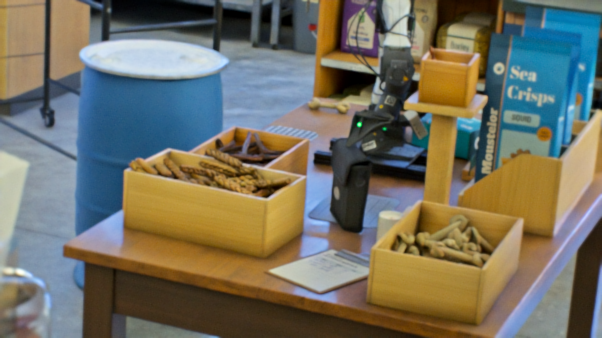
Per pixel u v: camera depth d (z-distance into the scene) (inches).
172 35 340.39
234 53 328.59
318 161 163.51
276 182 140.60
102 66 189.60
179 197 138.16
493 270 127.20
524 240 145.46
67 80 288.69
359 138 145.01
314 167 162.44
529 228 147.36
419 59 249.76
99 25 344.50
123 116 189.72
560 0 237.01
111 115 190.31
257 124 278.43
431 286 125.83
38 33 275.34
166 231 139.60
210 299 133.94
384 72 147.18
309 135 173.37
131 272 136.21
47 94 266.34
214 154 144.55
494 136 147.10
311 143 170.69
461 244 133.91
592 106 251.14
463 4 259.35
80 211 197.76
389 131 146.56
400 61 145.37
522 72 145.47
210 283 131.55
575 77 150.55
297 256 137.28
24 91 274.32
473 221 137.94
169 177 140.45
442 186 144.31
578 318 179.99
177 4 367.75
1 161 62.73
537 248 143.63
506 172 146.70
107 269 136.68
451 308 125.74
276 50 333.89
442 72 139.91
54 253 211.50
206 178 142.43
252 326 133.08
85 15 289.96
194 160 145.83
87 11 290.41
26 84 274.54
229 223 136.76
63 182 240.22
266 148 157.83
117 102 189.68
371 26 251.46
